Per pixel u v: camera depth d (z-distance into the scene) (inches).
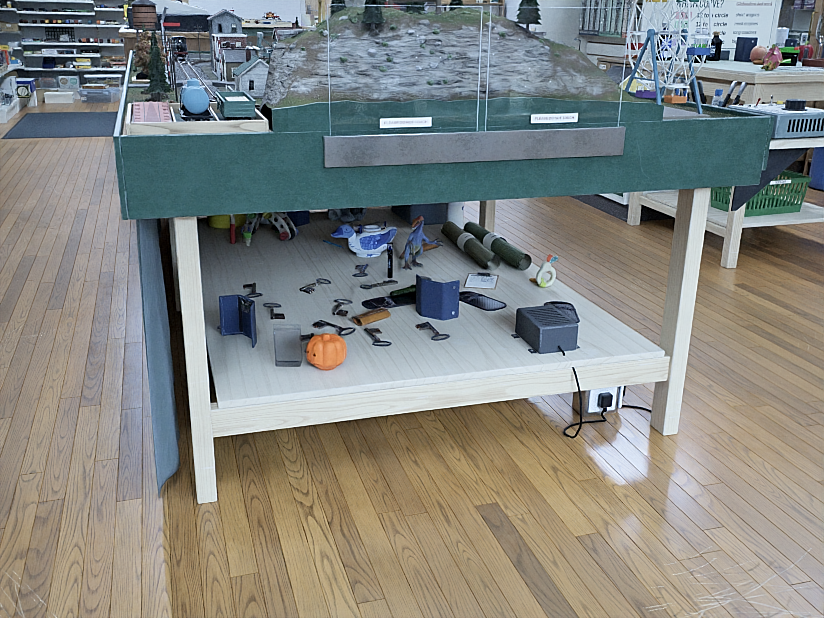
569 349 86.70
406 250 109.91
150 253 71.89
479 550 70.94
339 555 70.10
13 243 158.64
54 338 114.42
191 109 65.77
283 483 80.46
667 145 75.82
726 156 77.99
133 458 84.62
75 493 78.56
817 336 118.52
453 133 69.02
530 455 86.03
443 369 82.11
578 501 78.17
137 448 86.51
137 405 95.70
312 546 71.19
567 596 65.62
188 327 71.20
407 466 83.66
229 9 410.77
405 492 79.20
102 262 147.92
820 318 125.42
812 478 82.71
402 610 63.85
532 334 86.99
